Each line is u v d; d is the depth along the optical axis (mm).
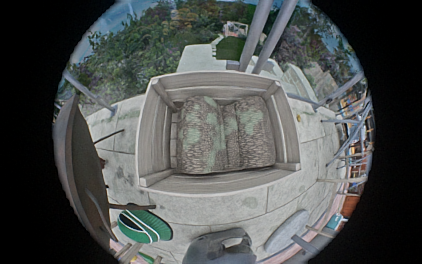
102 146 325
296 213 266
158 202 297
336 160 387
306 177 353
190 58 569
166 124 322
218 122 307
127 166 326
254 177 217
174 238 233
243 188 151
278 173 192
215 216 299
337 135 485
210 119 278
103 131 353
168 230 241
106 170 289
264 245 210
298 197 317
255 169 303
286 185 344
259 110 276
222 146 305
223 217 299
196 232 264
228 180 218
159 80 212
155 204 291
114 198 244
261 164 240
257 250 196
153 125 238
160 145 266
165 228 240
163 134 302
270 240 205
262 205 317
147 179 147
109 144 338
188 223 278
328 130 472
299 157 169
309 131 439
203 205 313
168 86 248
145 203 285
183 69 530
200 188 170
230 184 185
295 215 255
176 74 208
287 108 215
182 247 210
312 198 300
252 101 290
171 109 358
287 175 156
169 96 300
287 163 201
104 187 101
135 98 427
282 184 346
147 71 1193
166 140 316
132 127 381
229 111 350
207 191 153
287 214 287
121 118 389
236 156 302
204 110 277
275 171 222
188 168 236
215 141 273
